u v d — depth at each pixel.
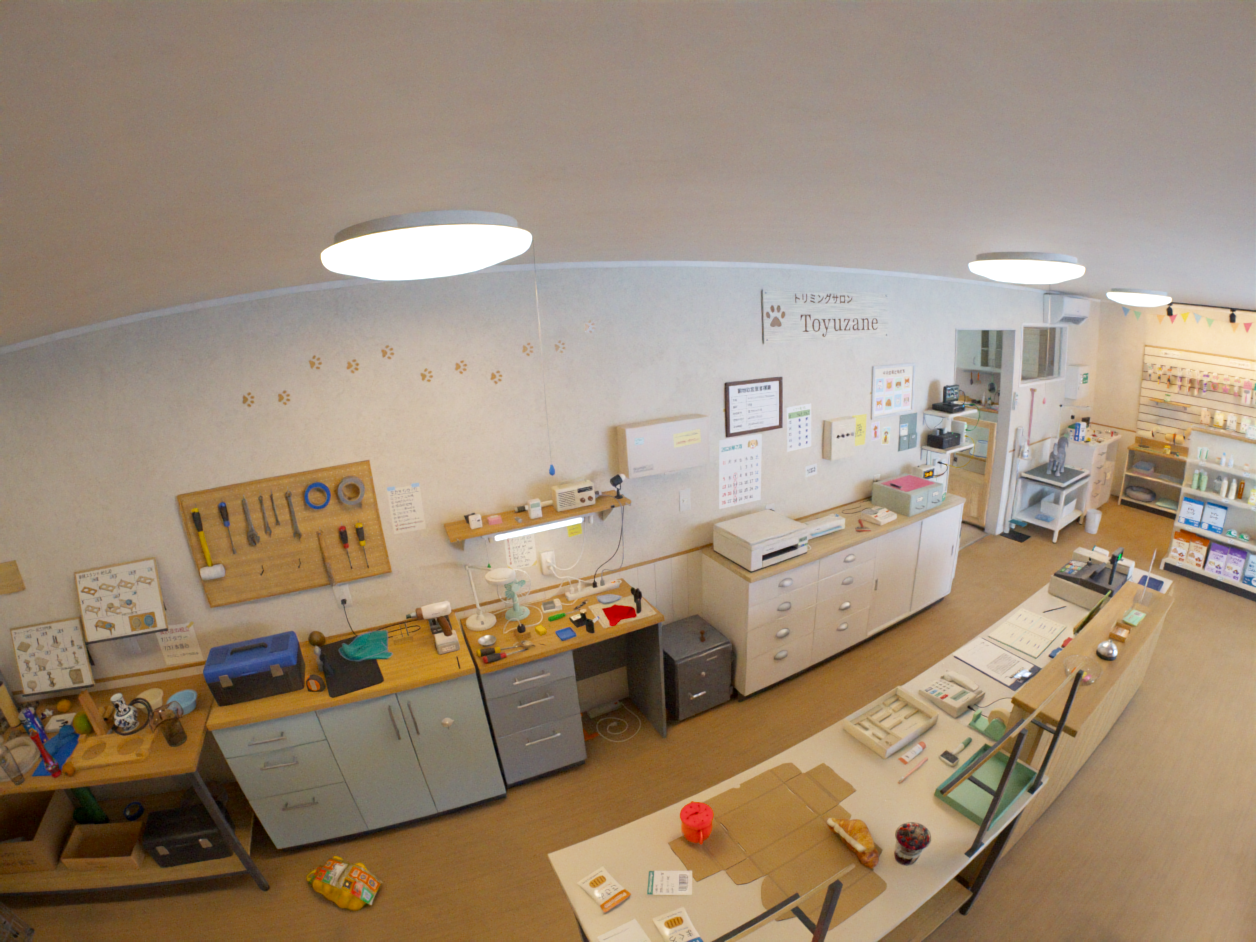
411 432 2.289
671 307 2.718
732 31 0.405
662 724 2.754
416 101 0.503
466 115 0.569
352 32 0.334
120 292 1.143
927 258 2.420
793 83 0.521
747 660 2.893
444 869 1.952
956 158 0.753
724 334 2.893
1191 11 0.212
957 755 1.483
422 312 2.197
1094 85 0.391
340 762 1.928
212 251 0.999
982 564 4.312
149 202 0.577
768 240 1.939
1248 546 2.906
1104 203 0.879
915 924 1.424
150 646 1.885
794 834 1.305
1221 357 4.002
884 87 0.509
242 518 1.997
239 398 1.920
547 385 2.524
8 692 1.450
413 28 0.351
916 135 0.665
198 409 1.845
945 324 3.769
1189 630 2.807
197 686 1.921
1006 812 1.221
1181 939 1.038
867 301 3.312
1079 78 0.386
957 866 1.097
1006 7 0.299
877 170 0.882
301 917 1.603
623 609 2.560
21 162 0.311
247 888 1.677
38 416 1.490
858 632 3.316
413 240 1.048
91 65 0.236
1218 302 3.068
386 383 2.195
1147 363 4.728
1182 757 1.860
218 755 2.105
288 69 0.364
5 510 1.458
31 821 1.471
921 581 3.551
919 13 0.339
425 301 2.192
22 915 1.094
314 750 1.868
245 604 2.080
